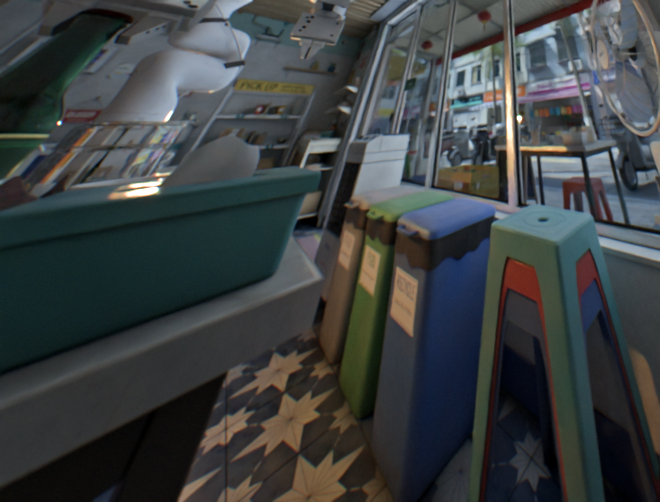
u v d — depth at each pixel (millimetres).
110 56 2415
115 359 115
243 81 3047
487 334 586
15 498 104
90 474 116
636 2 494
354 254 1071
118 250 138
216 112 2605
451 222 849
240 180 188
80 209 132
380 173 1552
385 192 1317
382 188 1528
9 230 118
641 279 676
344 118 3247
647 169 3317
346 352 866
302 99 3313
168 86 536
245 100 3021
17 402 98
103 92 2326
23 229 120
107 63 2400
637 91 563
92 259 132
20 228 120
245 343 141
